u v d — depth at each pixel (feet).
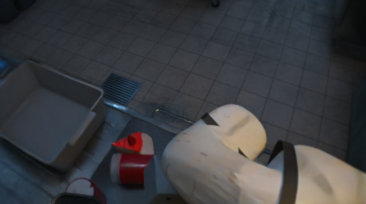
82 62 7.639
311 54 7.290
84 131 2.282
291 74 6.859
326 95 6.344
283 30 8.027
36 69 2.906
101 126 2.751
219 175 0.717
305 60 7.157
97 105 2.497
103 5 9.498
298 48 7.475
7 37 8.752
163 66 7.324
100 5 9.515
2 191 2.321
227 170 0.712
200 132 0.849
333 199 0.650
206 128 0.872
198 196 0.769
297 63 7.099
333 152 5.361
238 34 8.005
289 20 8.331
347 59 7.085
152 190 1.085
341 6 6.266
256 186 0.663
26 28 8.992
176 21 8.577
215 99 6.507
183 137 0.851
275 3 8.982
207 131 0.854
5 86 2.719
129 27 8.535
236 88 6.682
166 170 0.850
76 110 2.878
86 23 8.861
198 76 7.015
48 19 9.226
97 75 7.266
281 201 0.622
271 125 5.928
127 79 7.084
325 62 7.061
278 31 8.001
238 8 8.868
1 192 2.315
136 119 2.772
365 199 0.639
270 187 0.653
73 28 8.739
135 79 7.084
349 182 0.680
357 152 4.669
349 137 5.549
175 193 1.062
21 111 2.910
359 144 4.706
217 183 0.717
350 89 6.404
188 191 0.794
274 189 0.648
